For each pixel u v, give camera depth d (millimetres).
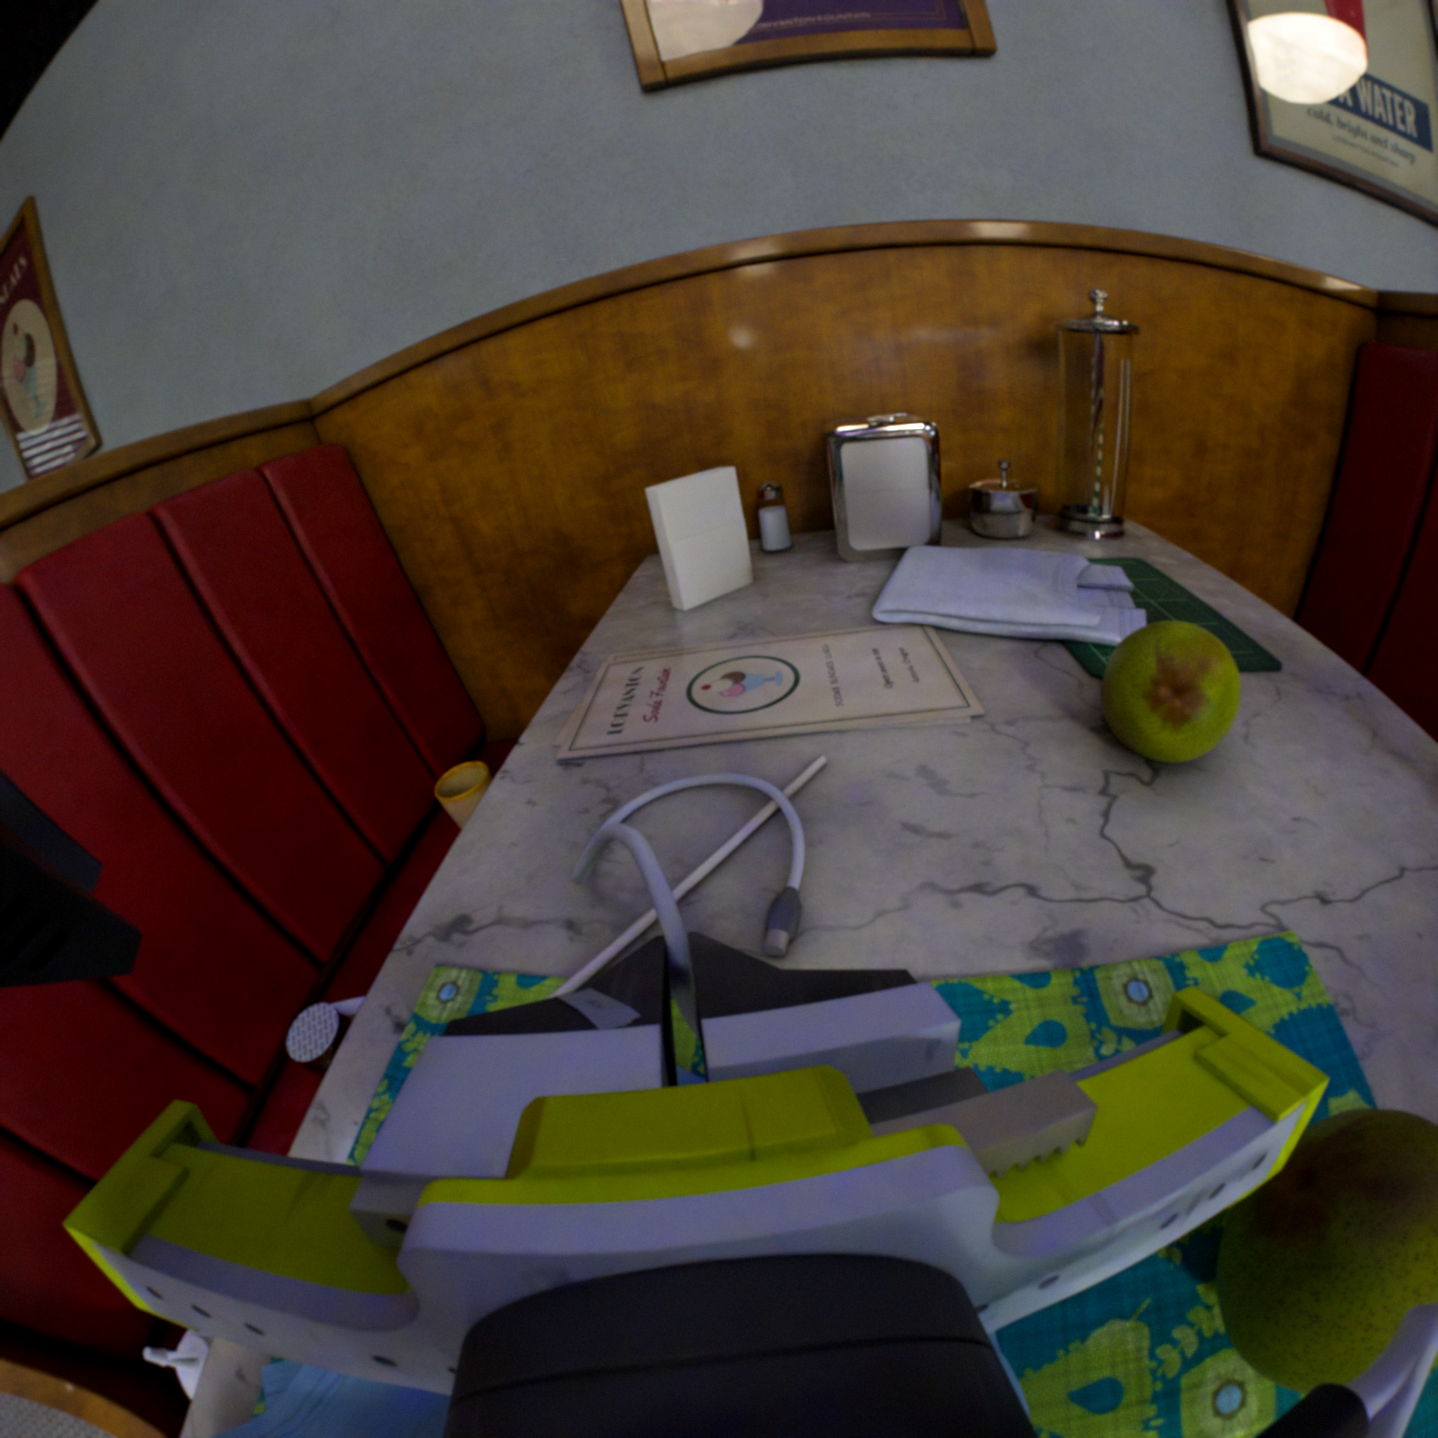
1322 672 271
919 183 419
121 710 372
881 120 375
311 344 593
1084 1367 76
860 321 528
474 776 741
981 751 290
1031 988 177
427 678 837
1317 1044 117
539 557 774
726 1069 68
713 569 536
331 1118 179
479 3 279
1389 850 158
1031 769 270
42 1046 239
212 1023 414
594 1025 82
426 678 834
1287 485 505
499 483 708
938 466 492
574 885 270
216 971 434
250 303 541
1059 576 425
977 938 202
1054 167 366
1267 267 332
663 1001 93
